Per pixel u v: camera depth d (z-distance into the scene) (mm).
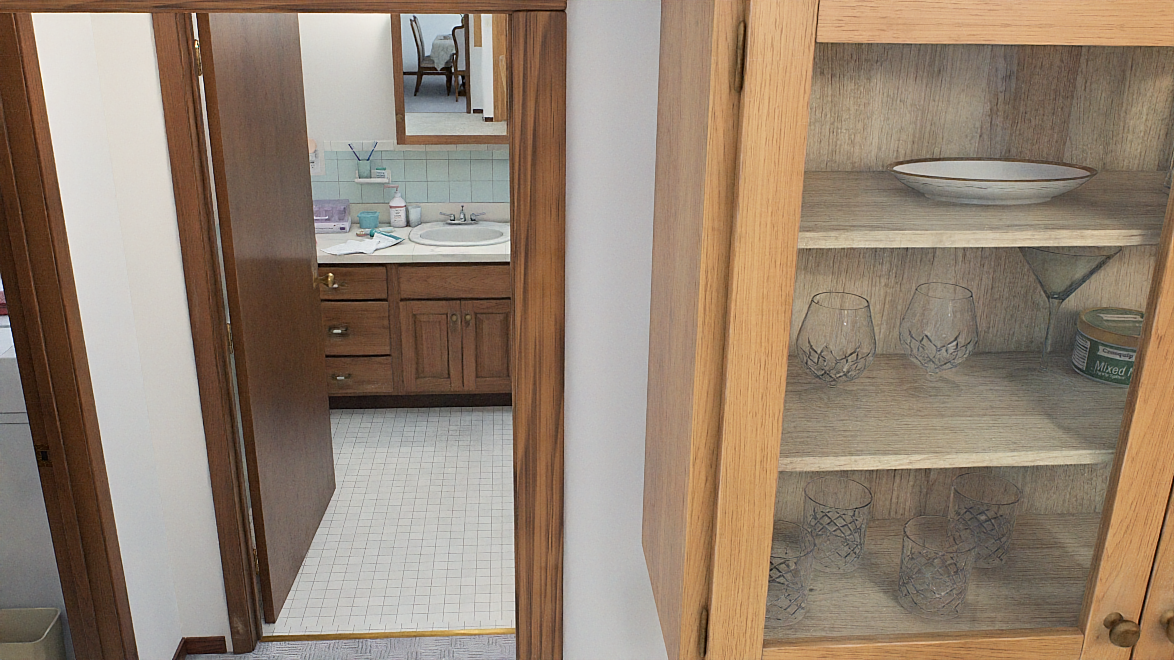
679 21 1026
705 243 927
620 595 1414
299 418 3683
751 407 964
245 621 3237
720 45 867
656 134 1195
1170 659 1107
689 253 989
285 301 3491
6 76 2221
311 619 3445
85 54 2564
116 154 2719
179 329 2899
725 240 927
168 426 2999
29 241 2349
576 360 1288
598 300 1263
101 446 2595
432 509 4128
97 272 2625
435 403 5028
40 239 2349
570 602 1413
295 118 3588
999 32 859
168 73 2644
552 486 1331
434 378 4884
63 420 2506
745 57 857
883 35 853
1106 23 863
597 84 1172
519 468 1319
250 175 3101
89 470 2558
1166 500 1034
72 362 2462
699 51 923
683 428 1037
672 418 1107
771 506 1003
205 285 2852
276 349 3392
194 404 2981
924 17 851
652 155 1205
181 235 2791
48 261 2368
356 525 4007
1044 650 1090
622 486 1355
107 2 1090
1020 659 1092
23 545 2936
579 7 1141
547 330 1256
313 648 3304
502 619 3459
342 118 4979
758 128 873
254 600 3283
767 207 898
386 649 3305
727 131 893
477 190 5144
